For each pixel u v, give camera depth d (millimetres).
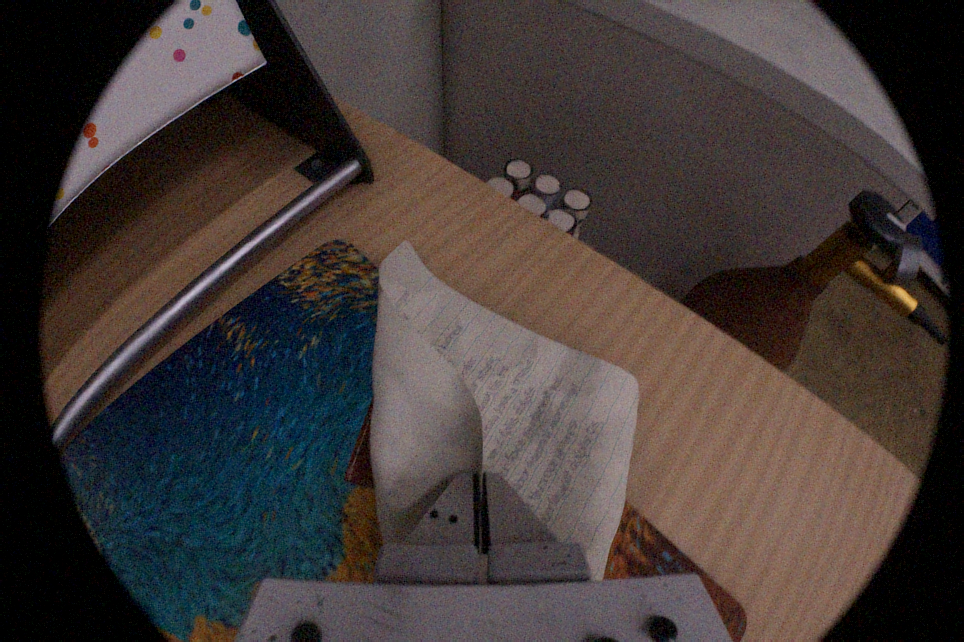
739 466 203
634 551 179
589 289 244
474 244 252
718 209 540
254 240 218
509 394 184
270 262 234
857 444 212
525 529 117
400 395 158
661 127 505
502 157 732
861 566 180
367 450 171
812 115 379
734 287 401
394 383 159
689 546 183
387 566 98
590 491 156
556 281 244
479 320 206
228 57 164
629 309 240
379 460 156
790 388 225
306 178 266
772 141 428
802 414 218
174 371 197
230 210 249
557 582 98
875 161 363
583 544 148
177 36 142
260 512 173
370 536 173
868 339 1329
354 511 177
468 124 721
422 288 208
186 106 160
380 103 593
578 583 89
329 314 219
